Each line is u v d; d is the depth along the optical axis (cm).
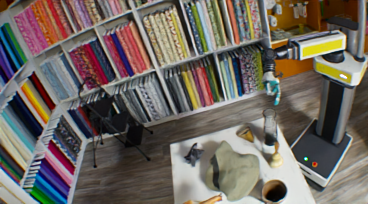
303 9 255.8
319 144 171.5
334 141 162.6
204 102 285.8
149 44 234.5
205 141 127.4
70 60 236.1
